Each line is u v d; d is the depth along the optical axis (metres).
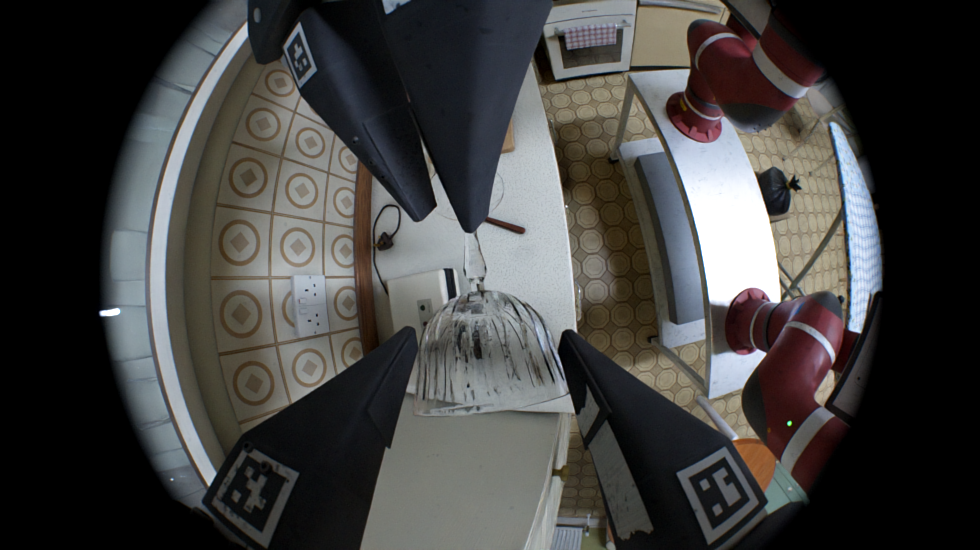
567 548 0.855
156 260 0.059
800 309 0.166
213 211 0.234
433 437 0.407
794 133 0.550
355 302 0.597
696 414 0.952
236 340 0.268
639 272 1.150
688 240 0.793
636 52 0.856
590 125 1.233
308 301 0.432
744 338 0.374
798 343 0.143
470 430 0.434
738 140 0.393
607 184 1.212
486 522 0.193
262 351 0.320
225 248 0.263
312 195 0.473
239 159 0.270
